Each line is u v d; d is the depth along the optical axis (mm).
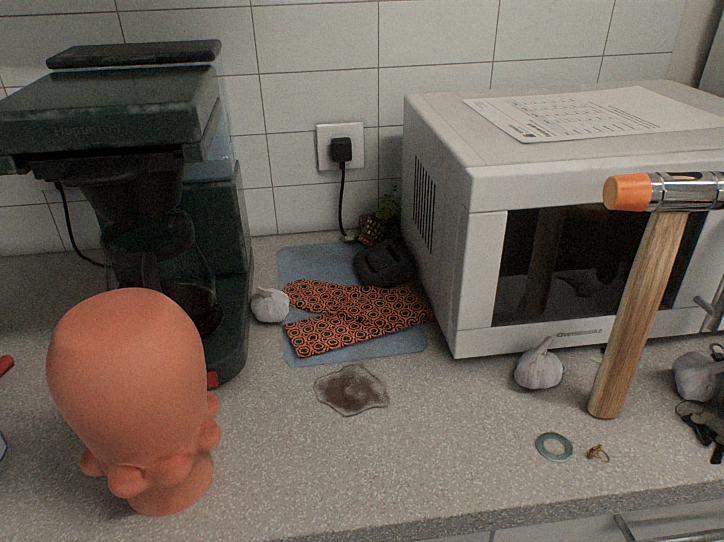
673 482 532
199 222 749
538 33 874
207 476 536
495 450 571
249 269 824
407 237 904
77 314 434
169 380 422
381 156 955
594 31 883
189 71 599
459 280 618
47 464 571
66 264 938
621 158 573
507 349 677
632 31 891
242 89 862
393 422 609
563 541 640
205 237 763
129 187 540
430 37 856
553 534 628
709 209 456
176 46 669
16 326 785
